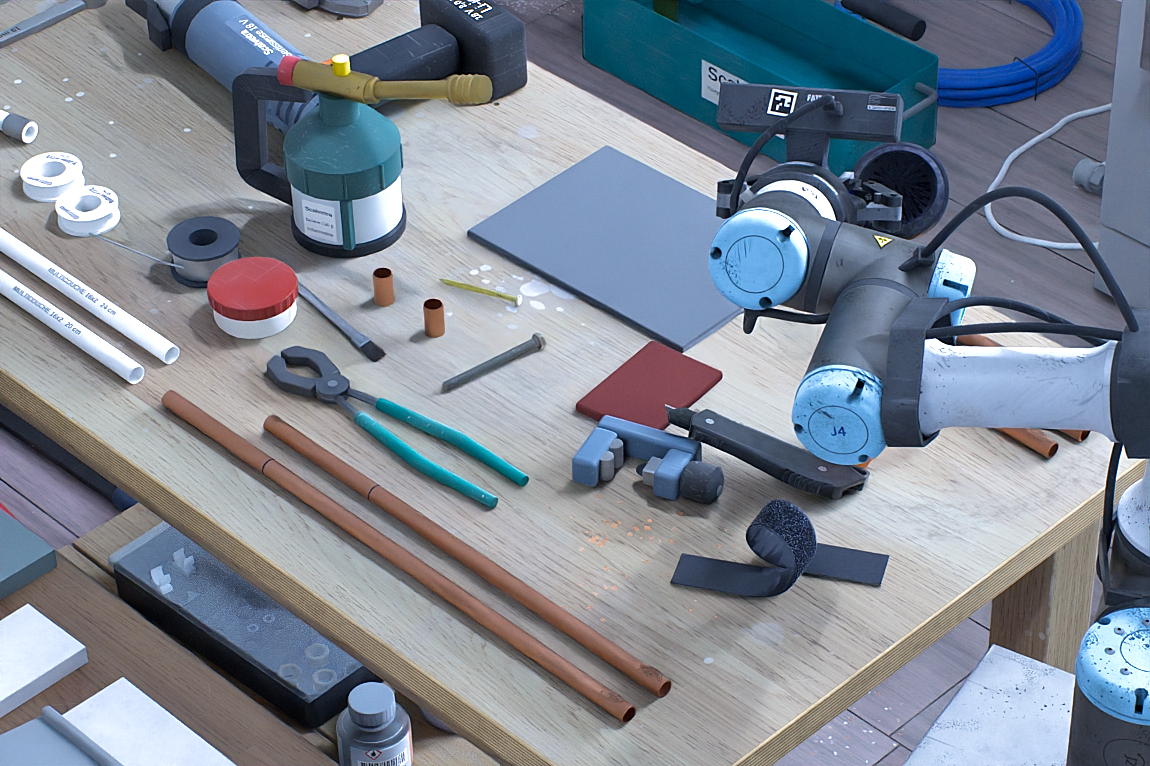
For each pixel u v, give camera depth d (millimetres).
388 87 2481
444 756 3002
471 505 2311
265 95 2544
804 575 2242
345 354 2458
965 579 2235
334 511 2290
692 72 4204
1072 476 2321
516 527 2290
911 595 2223
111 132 2714
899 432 1868
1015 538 2268
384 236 2563
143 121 2726
